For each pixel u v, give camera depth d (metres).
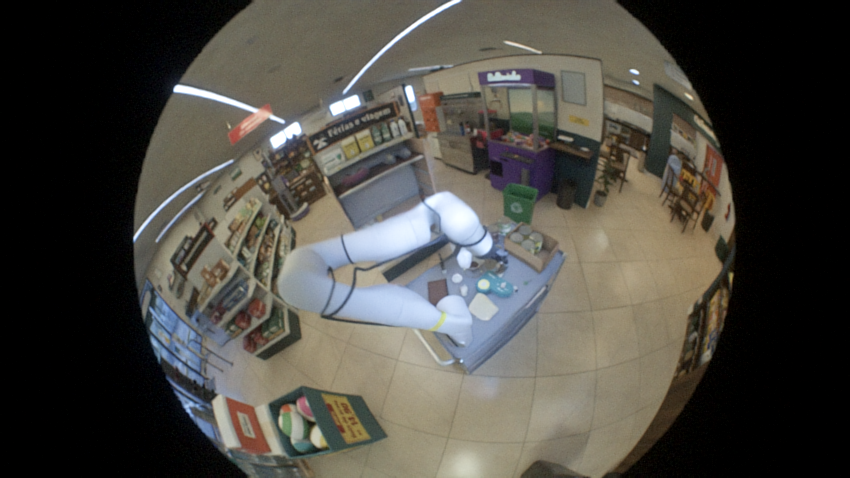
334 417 0.699
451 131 3.569
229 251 1.230
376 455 0.758
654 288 1.064
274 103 1.838
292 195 4.073
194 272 0.784
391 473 0.607
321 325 1.834
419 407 1.111
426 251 2.210
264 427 0.382
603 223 1.966
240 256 1.571
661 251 1.273
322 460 0.602
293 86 1.671
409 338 1.597
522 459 0.566
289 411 0.548
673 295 0.825
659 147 1.708
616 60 0.973
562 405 0.821
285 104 2.318
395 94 4.619
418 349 1.504
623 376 0.709
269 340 1.442
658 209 1.734
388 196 1.993
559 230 2.098
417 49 2.234
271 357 1.516
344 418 0.766
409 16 0.893
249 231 1.992
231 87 0.493
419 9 0.767
